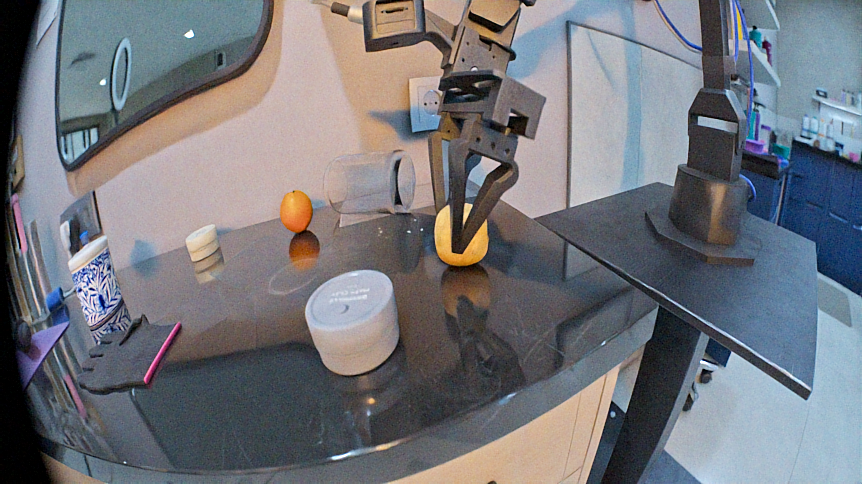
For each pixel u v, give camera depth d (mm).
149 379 87
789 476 433
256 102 360
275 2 327
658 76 776
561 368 152
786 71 1654
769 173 720
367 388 140
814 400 599
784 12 1457
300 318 189
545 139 651
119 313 124
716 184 319
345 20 400
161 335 127
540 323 187
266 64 352
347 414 123
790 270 249
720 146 316
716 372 976
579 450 244
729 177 307
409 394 139
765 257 289
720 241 320
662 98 808
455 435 128
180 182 304
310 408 122
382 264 266
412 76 485
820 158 1237
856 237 941
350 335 138
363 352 144
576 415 217
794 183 1534
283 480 88
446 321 193
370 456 108
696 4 821
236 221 386
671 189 588
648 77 754
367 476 110
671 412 415
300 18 360
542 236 308
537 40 576
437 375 151
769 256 289
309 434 108
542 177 674
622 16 664
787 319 181
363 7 156
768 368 151
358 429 116
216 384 115
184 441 71
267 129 383
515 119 187
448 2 473
